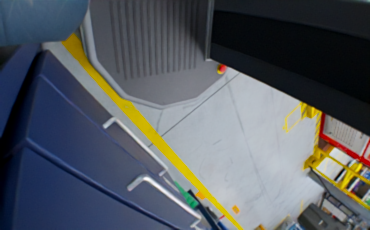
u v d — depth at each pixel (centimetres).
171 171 139.1
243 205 242.6
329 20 36.8
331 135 264.6
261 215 307.9
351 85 36.3
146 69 66.5
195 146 139.7
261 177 228.9
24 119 25.7
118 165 45.0
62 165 25.7
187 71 75.5
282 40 47.4
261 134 180.3
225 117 141.8
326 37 38.2
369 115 34.5
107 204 28.0
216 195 191.3
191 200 136.5
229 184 194.2
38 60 52.3
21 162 18.3
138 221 32.8
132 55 61.9
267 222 353.4
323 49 39.4
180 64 72.3
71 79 60.7
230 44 63.7
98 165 35.1
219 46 68.5
